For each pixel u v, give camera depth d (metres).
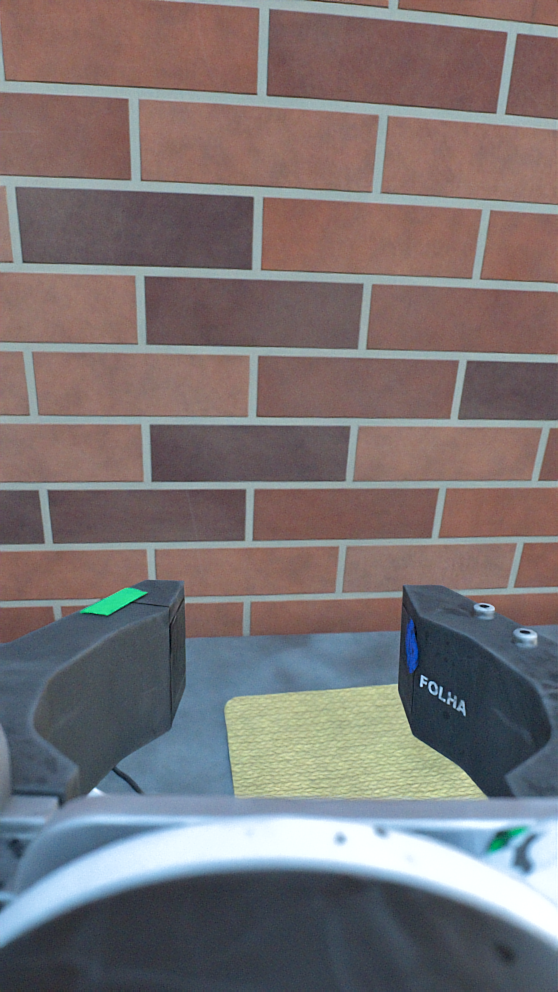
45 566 0.746
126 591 0.136
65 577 0.755
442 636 0.121
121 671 0.118
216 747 0.611
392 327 0.678
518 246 0.658
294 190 0.612
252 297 0.649
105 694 0.114
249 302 0.650
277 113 0.583
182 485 0.725
